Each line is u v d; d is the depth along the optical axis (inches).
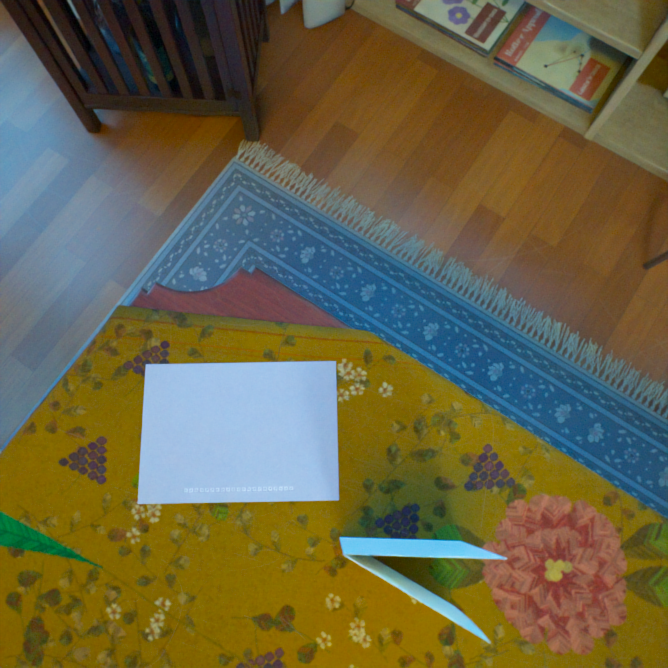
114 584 21.08
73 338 55.00
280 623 20.77
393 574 18.82
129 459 22.15
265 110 60.99
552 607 20.90
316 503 21.77
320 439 22.30
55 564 21.24
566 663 20.46
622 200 58.49
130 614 20.84
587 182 58.97
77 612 20.85
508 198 58.54
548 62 59.87
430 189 58.78
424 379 22.87
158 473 21.99
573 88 59.12
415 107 61.08
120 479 21.97
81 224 57.84
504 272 56.62
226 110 55.67
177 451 22.18
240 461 22.09
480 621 20.78
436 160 59.57
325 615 20.83
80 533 21.50
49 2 44.39
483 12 60.98
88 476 21.99
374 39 63.13
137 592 21.02
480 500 21.80
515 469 22.06
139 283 56.13
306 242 57.17
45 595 20.99
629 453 52.23
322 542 21.43
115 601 20.94
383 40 63.09
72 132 60.35
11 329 55.22
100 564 21.25
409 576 21.15
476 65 60.95
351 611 20.86
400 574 20.91
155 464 22.07
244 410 22.56
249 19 53.13
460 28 60.50
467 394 22.74
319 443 22.26
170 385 22.80
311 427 22.41
